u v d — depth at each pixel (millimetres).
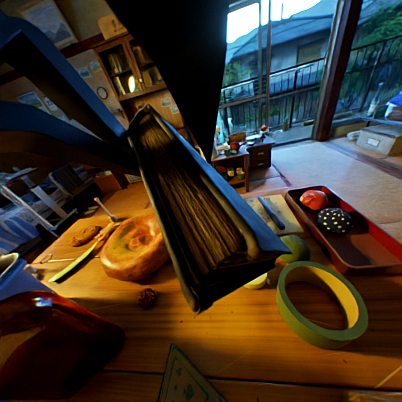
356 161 1663
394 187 1238
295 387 166
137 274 297
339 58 1753
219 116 2196
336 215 288
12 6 1661
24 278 264
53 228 1643
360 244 271
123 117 2263
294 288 243
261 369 183
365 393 140
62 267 406
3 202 2164
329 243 260
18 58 60
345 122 2262
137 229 424
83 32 1752
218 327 225
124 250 354
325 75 1972
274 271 271
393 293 211
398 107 1516
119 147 85
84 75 1995
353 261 251
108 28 1525
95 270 370
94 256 411
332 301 219
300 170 1778
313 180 1565
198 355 205
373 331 186
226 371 188
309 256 258
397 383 154
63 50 1841
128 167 82
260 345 199
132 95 1859
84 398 197
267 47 1807
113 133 79
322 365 174
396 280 221
